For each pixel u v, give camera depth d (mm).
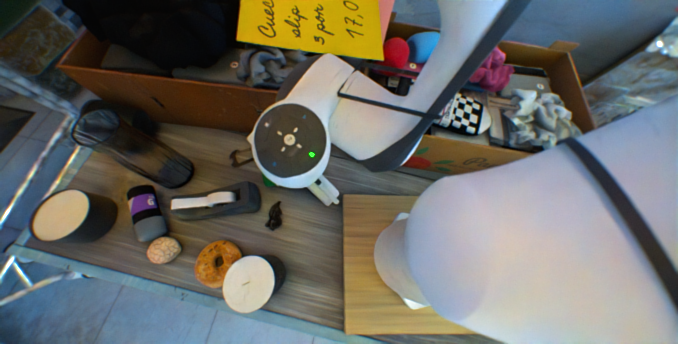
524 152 416
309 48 433
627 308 83
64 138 943
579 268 90
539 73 538
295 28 438
